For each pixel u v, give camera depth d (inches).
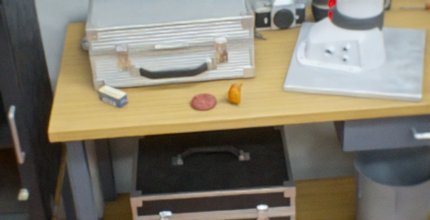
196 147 94.71
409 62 84.46
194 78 84.53
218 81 84.89
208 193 90.44
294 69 84.68
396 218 94.27
